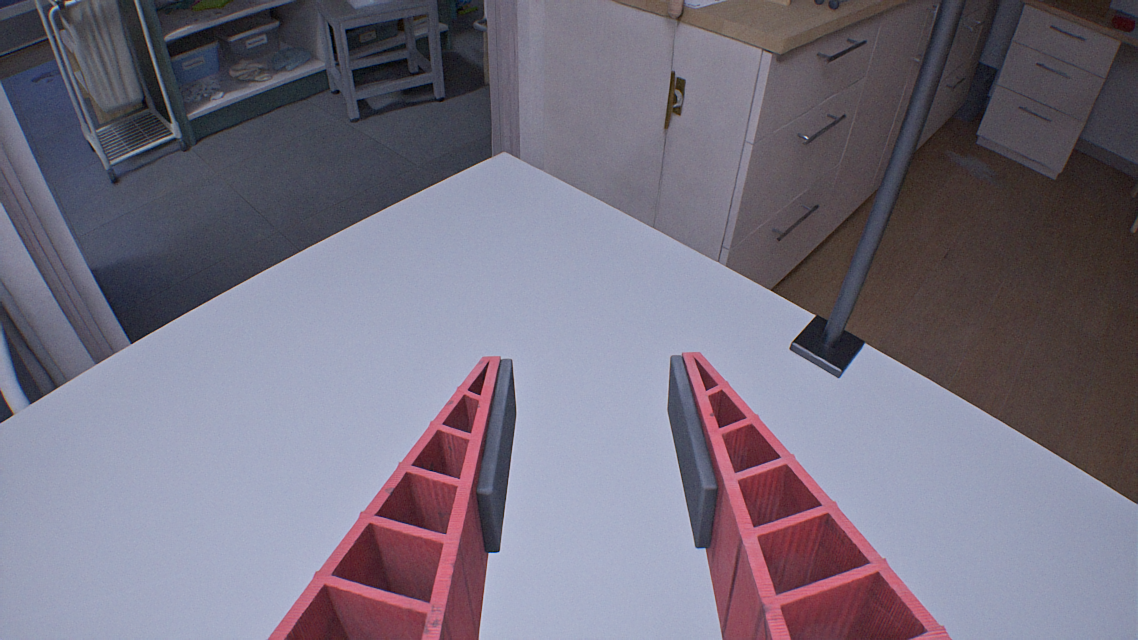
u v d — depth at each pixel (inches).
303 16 110.00
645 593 17.97
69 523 18.18
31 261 33.11
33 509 18.36
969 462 21.41
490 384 3.83
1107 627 16.41
